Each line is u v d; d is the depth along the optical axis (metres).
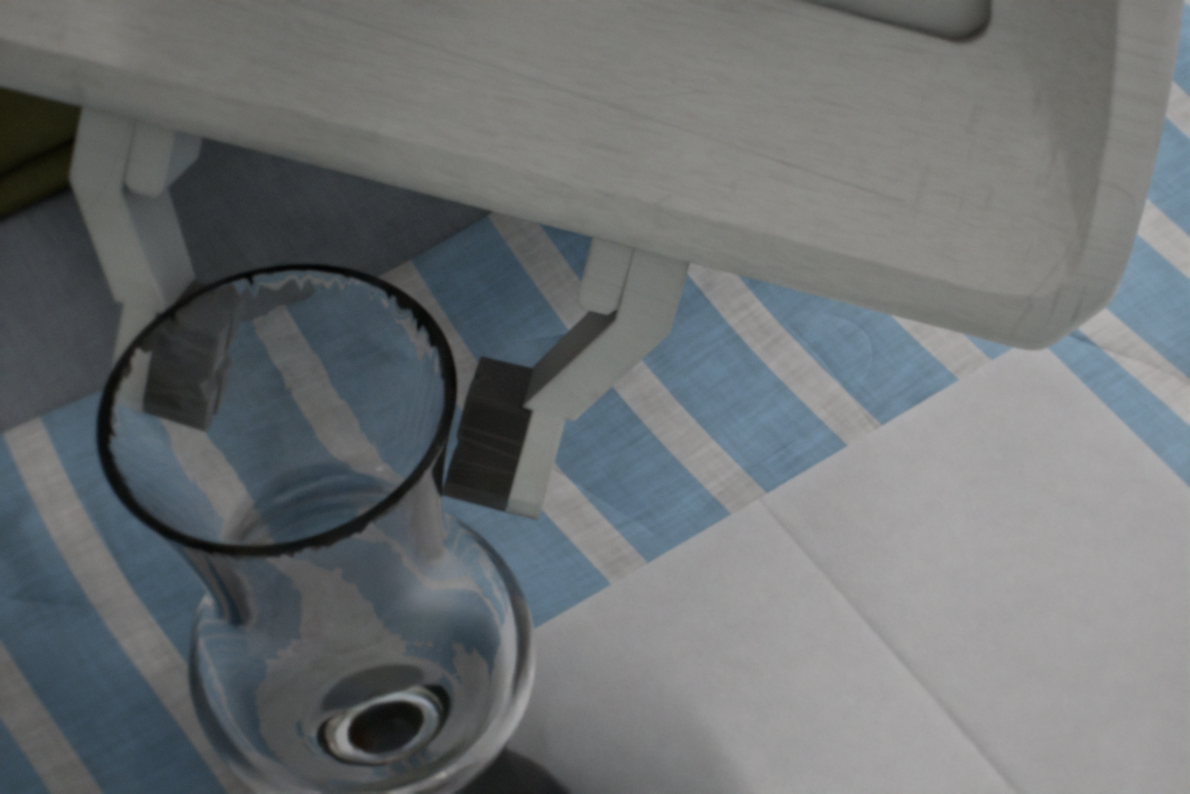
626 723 0.429
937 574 0.447
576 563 0.454
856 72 0.289
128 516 0.466
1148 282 0.493
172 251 0.320
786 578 0.449
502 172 0.294
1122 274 0.297
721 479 0.465
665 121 0.291
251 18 0.288
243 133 0.294
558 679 0.436
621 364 0.311
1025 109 0.289
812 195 0.294
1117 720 0.423
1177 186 0.511
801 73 0.289
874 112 0.290
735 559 0.452
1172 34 0.282
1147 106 0.285
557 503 0.464
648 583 0.450
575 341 0.319
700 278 0.500
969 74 0.288
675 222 0.296
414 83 0.290
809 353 0.485
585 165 0.293
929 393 0.477
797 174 0.293
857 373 0.481
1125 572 0.445
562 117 0.291
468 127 0.292
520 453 0.317
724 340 0.489
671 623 0.443
